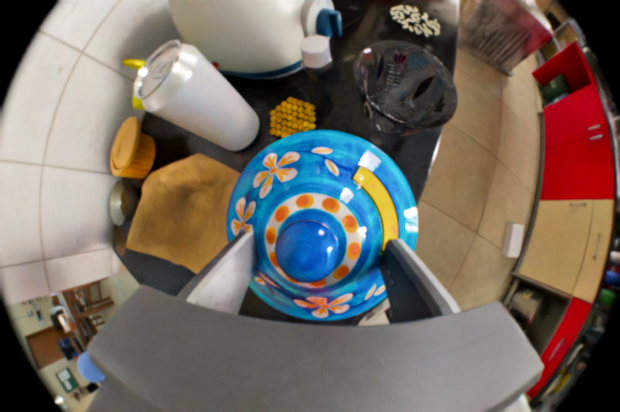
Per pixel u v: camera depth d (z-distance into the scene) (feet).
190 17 0.373
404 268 0.214
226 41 0.489
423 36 0.666
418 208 3.312
